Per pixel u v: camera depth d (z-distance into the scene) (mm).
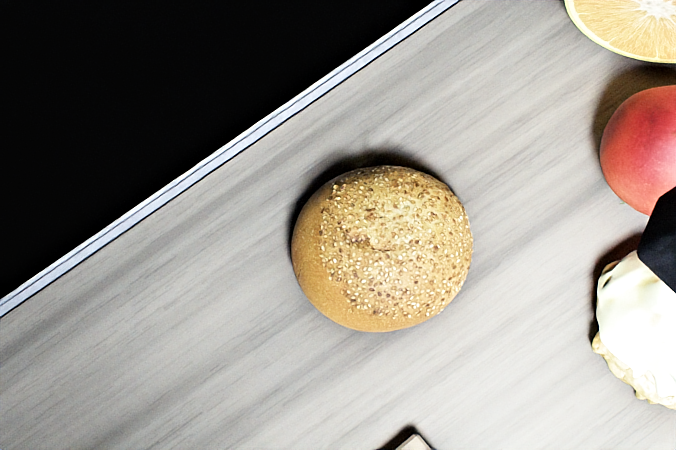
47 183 1739
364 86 815
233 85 1762
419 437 765
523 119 811
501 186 803
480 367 784
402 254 759
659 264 422
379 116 812
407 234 761
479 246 797
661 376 757
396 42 823
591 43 820
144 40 1774
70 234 1727
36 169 1743
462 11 824
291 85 1762
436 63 818
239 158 807
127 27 1777
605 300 770
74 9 1782
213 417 779
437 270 764
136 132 1751
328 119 812
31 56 1771
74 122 1754
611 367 774
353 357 785
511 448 775
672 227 416
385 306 762
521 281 793
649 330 759
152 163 1743
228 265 796
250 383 783
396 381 782
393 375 783
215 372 784
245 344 787
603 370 783
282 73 1765
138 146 1748
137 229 800
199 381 783
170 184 807
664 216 424
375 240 760
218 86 1762
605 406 779
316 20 1778
